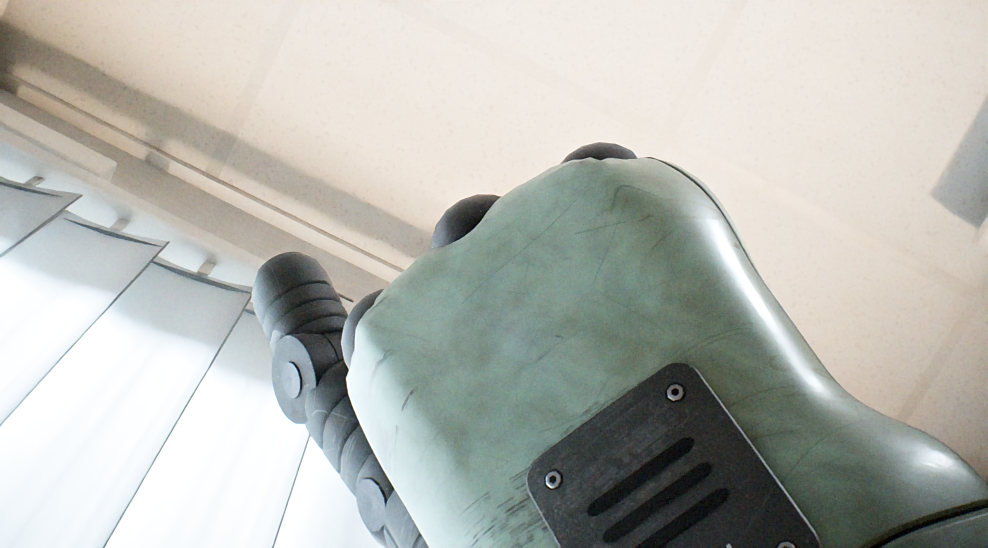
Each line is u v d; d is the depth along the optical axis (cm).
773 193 161.0
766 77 158.0
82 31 158.2
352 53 158.3
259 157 161.3
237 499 82.1
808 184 160.8
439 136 160.3
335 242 161.2
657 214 18.5
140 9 157.5
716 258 18.0
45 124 153.5
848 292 163.8
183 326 104.2
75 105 160.3
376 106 159.6
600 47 157.5
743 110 158.9
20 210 108.4
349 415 22.7
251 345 109.4
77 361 90.6
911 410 167.2
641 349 17.1
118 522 71.3
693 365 16.6
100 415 84.1
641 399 16.5
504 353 18.1
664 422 16.1
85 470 76.3
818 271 163.3
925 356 165.6
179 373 94.6
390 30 157.6
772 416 15.7
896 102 158.3
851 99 158.4
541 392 17.4
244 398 98.3
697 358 16.6
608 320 17.6
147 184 151.7
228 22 157.7
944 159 159.8
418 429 18.2
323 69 158.7
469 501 17.1
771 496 14.7
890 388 166.7
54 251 106.6
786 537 14.2
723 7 156.2
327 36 157.9
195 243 120.5
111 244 113.0
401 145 160.6
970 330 164.8
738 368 16.4
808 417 15.7
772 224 162.0
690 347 16.8
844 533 14.0
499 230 19.7
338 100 159.6
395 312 19.8
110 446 80.3
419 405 18.4
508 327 18.3
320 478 92.4
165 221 120.2
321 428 23.2
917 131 159.1
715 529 14.8
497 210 20.2
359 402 19.8
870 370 166.2
